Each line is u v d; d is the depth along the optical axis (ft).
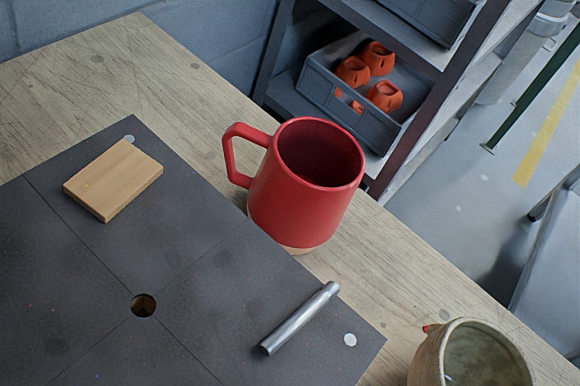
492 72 5.671
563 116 8.471
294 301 1.051
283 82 4.247
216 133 1.669
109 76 1.691
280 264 1.098
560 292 4.683
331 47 4.148
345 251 1.520
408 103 4.526
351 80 4.318
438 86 3.052
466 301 1.534
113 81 1.682
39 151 1.416
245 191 1.552
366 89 4.466
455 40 3.073
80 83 1.631
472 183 6.514
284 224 1.321
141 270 0.991
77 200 1.033
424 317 1.451
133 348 0.889
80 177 1.052
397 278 1.513
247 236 1.119
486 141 7.185
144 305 1.027
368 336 1.048
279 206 1.288
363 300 1.429
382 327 1.390
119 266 0.982
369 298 1.439
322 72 3.903
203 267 1.038
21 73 1.582
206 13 2.990
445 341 1.095
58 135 1.472
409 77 4.810
